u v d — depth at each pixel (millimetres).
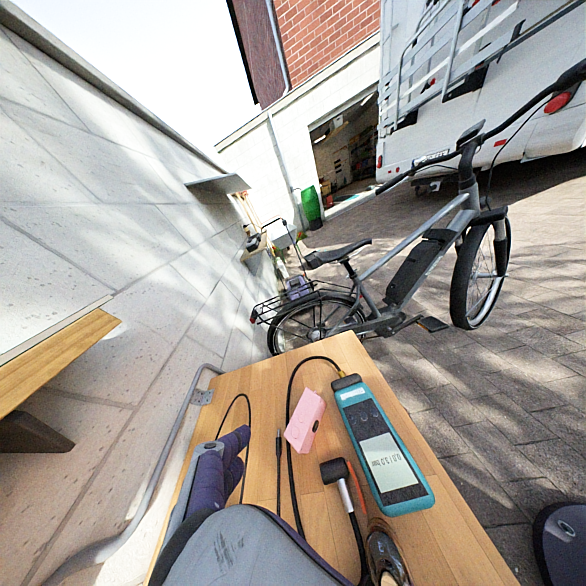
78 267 282
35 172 278
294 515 198
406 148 2107
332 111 3144
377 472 174
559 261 972
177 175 769
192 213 762
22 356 118
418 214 2261
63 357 136
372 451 188
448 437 643
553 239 1098
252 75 5437
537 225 1243
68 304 253
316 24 2414
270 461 255
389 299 805
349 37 2525
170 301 441
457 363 810
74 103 401
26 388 115
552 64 992
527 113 1143
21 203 247
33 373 120
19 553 155
